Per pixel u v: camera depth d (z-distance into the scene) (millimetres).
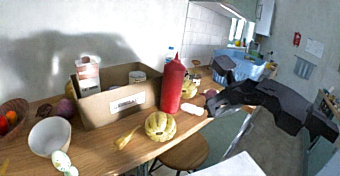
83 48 511
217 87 811
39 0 267
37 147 209
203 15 933
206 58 1204
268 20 1760
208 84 833
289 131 146
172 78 449
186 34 904
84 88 375
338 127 81
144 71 629
